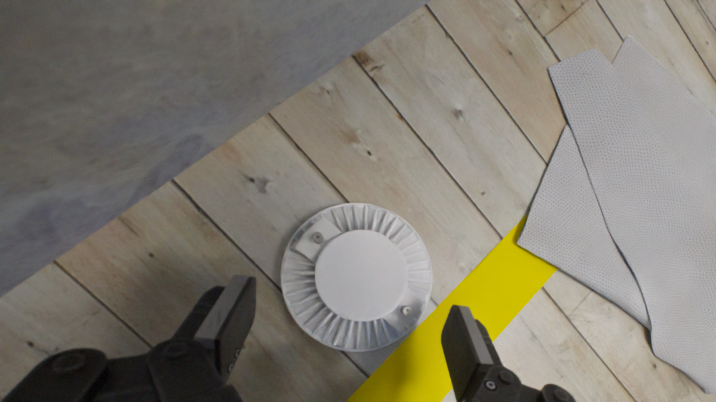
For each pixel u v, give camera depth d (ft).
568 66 0.696
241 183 0.532
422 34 0.629
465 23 0.656
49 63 0.270
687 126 0.806
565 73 0.698
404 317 0.541
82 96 0.310
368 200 0.588
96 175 0.396
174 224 0.504
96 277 0.475
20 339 0.449
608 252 0.707
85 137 0.346
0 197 0.332
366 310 0.514
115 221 0.484
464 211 0.638
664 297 0.739
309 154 0.563
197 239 0.512
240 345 0.388
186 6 0.313
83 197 0.409
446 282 0.622
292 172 0.554
